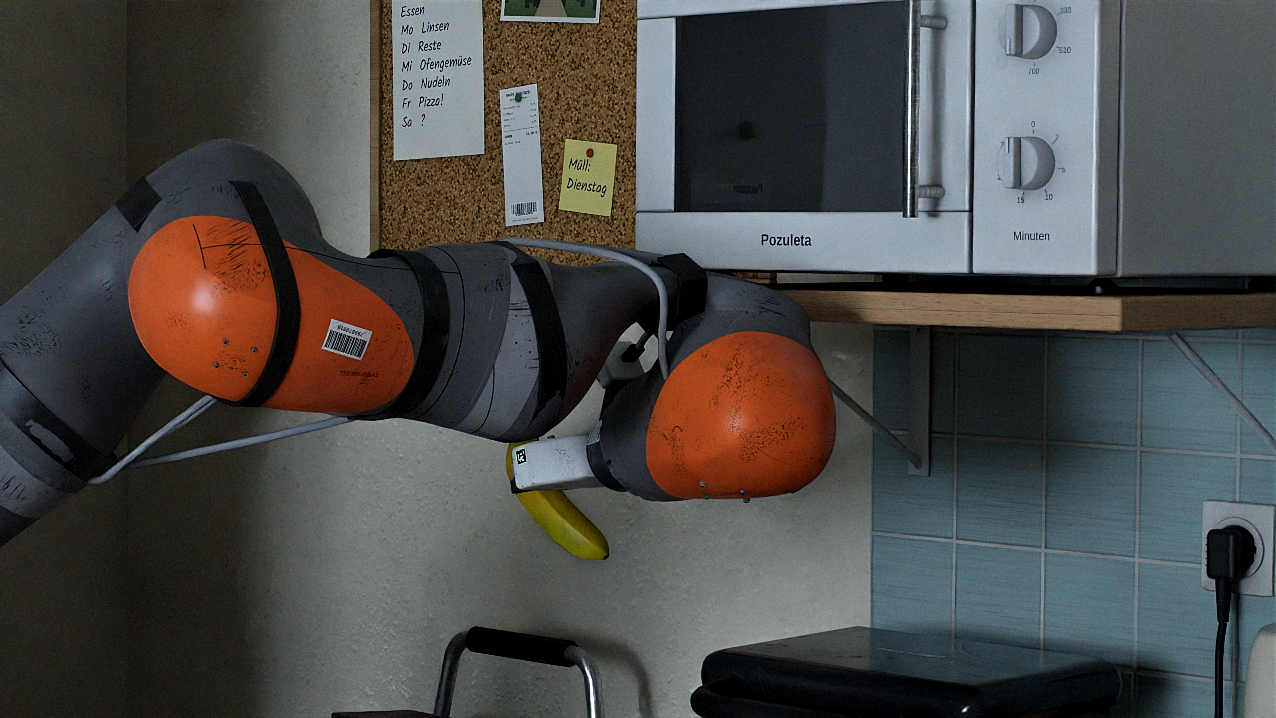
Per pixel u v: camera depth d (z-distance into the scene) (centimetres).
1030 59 193.1
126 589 334.7
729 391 186.1
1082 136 190.2
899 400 250.4
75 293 179.1
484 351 179.2
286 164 311.0
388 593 300.9
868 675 213.4
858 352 253.5
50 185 323.9
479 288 179.5
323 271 172.6
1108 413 234.5
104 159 329.8
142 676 333.3
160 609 330.3
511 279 181.3
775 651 223.9
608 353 186.7
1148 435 231.8
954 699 206.6
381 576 301.7
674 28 216.9
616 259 188.2
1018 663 218.4
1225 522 225.7
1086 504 236.4
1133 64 192.4
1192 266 199.7
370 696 303.6
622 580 275.8
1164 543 231.0
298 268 171.5
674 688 271.2
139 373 181.7
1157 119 195.2
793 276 258.8
